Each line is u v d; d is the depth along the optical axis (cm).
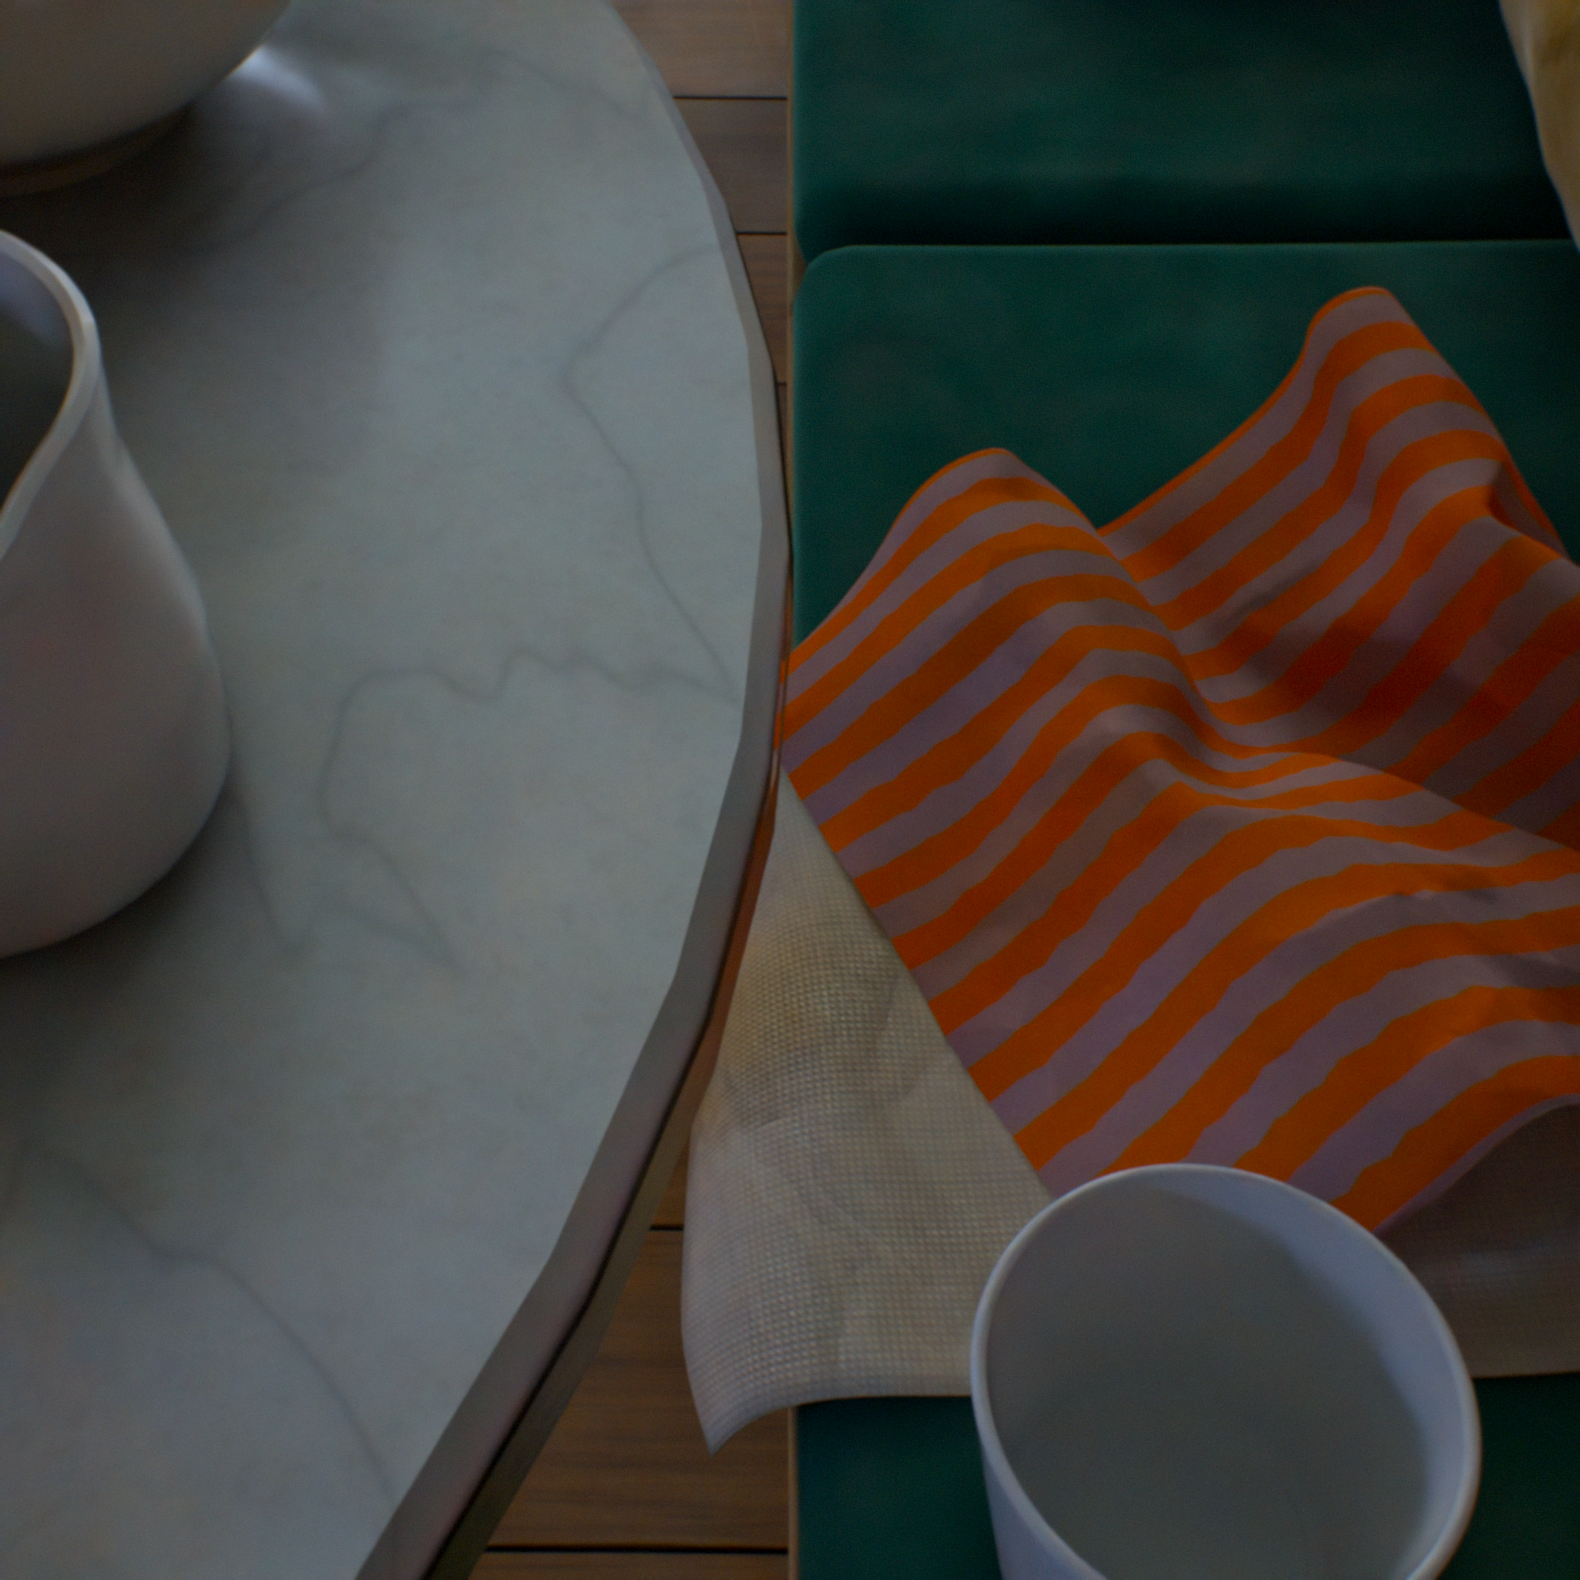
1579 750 61.3
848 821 62.2
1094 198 81.5
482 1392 23.8
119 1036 26.3
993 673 62.0
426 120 37.3
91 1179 25.2
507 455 32.5
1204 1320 49.8
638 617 30.5
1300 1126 52.7
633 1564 96.9
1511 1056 51.0
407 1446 23.3
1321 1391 48.7
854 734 63.2
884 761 62.6
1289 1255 47.3
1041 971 58.1
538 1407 24.6
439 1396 23.6
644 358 33.8
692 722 29.3
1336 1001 52.6
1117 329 76.6
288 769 28.8
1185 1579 49.7
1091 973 57.1
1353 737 64.8
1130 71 85.5
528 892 27.6
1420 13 87.5
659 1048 26.4
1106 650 60.1
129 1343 24.0
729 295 34.7
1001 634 61.8
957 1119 57.2
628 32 39.2
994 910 59.4
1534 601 59.2
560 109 37.6
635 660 30.0
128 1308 24.2
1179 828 56.2
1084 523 65.3
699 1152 59.2
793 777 63.7
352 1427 23.4
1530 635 59.7
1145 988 55.9
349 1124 25.6
